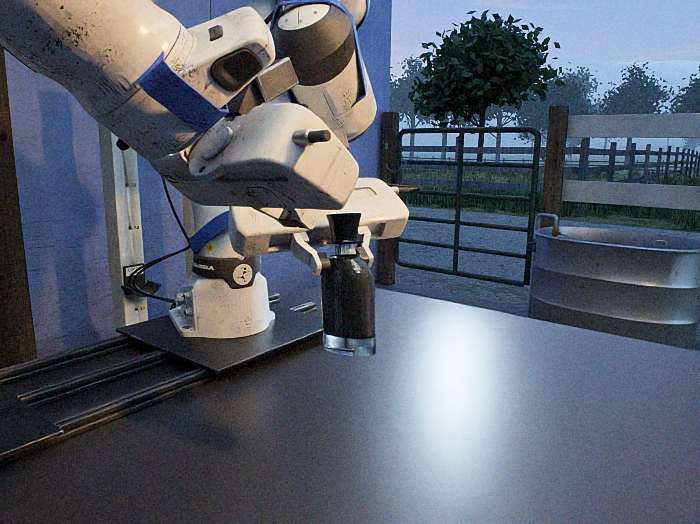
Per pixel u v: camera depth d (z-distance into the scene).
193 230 2.073
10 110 2.187
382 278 4.452
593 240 3.279
